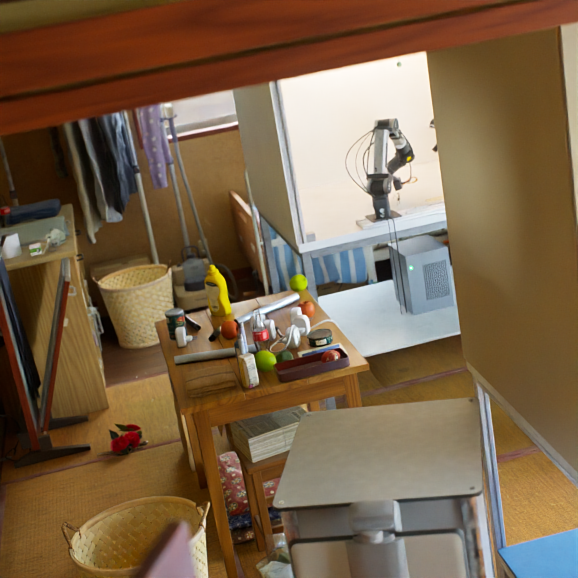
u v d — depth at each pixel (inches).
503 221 92.64
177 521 35.76
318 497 86.11
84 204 235.89
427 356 200.69
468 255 104.95
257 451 132.70
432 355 200.74
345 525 85.93
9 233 197.04
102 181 241.25
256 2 60.37
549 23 65.05
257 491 133.36
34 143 249.14
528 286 89.89
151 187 258.08
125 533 134.31
